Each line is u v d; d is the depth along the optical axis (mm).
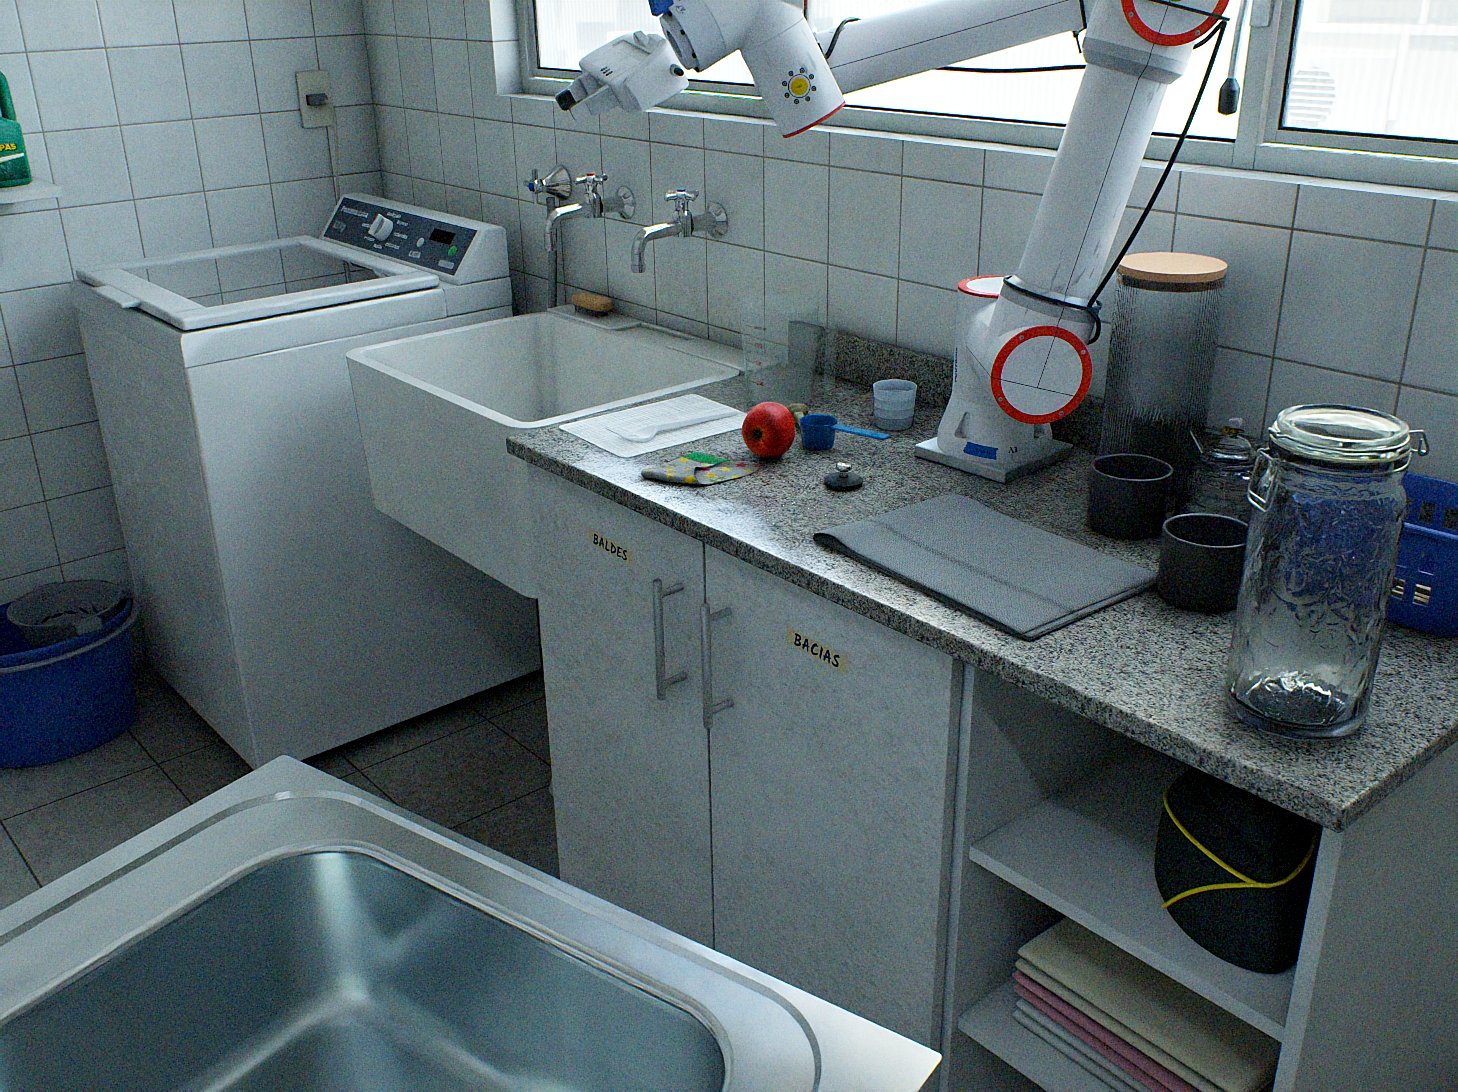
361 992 1061
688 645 1748
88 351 2781
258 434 2457
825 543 1545
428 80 2912
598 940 906
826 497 1681
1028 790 1534
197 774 2746
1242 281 1606
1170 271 1507
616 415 1994
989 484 1711
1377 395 1520
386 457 2370
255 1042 1021
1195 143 1668
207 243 2983
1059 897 1401
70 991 885
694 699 1772
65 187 2766
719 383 2138
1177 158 1692
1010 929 1603
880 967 1618
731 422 1954
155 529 2758
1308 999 1183
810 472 1763
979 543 1527
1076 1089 1476
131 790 2698
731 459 1814
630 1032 891
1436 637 1312
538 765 2753
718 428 1930
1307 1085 1245
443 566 2800
